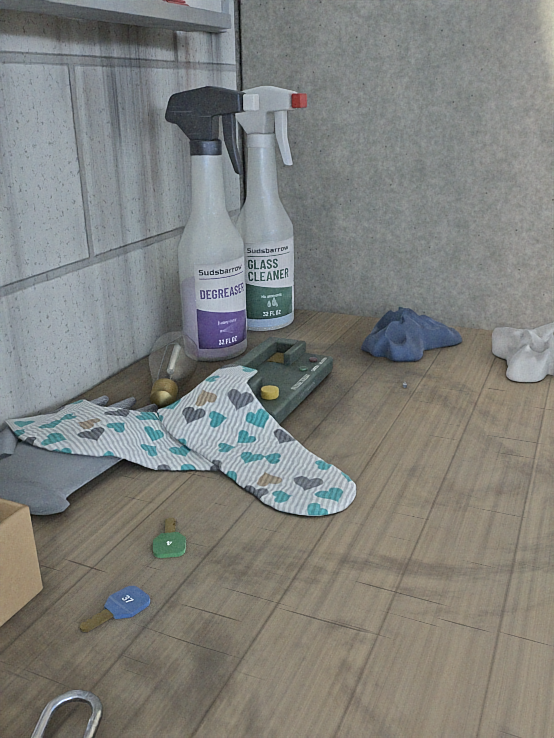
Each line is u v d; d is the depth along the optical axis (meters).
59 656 0.410
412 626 0.428
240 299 0.852
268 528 0.528
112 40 0.752
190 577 0.476
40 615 0.443
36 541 0.517
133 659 0.407
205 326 0.838
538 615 0.434
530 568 0.477
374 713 0.368
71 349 0.760
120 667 0.401
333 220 1.035
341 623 0.432
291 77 0.988
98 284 0.788
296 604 0.449
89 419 0.647
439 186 0.957
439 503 0.555
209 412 0.661
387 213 0.999
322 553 0.498
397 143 0.960
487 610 0.440
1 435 0.639
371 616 0.437
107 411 0.664
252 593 0.459
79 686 0.388
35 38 0.651
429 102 0.925
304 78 0.981
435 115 0.928
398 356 0.841
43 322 0.714
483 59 0.882
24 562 0.445
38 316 0.707
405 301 1.033
